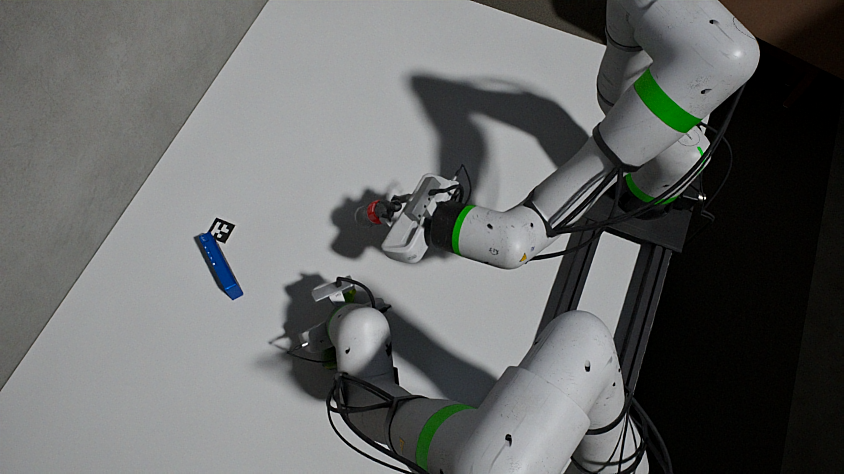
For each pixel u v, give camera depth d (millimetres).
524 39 1770
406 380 1377
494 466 692
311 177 1574
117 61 1453
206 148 1599
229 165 1581
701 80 937
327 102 1666
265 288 1453
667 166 1313
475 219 1130
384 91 1685
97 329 1404
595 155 1082
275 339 1406
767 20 2317
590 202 1097
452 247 1164
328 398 1035
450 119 1655
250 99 1663
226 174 1571
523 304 1455
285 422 1335
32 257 1429
